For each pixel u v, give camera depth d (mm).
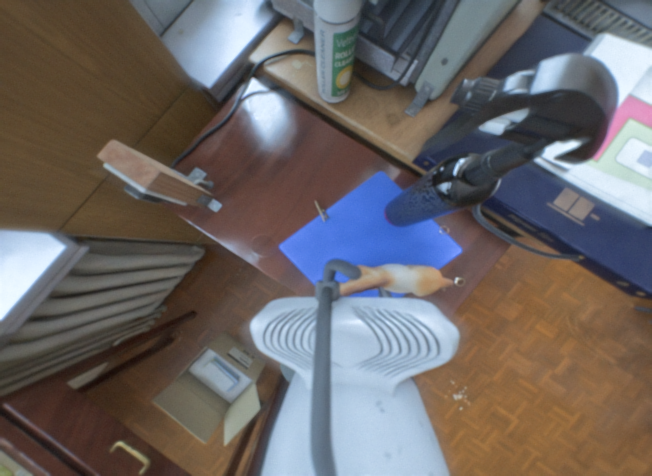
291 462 58
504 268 1047
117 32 270
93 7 242
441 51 269
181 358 1062
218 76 374
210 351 957
